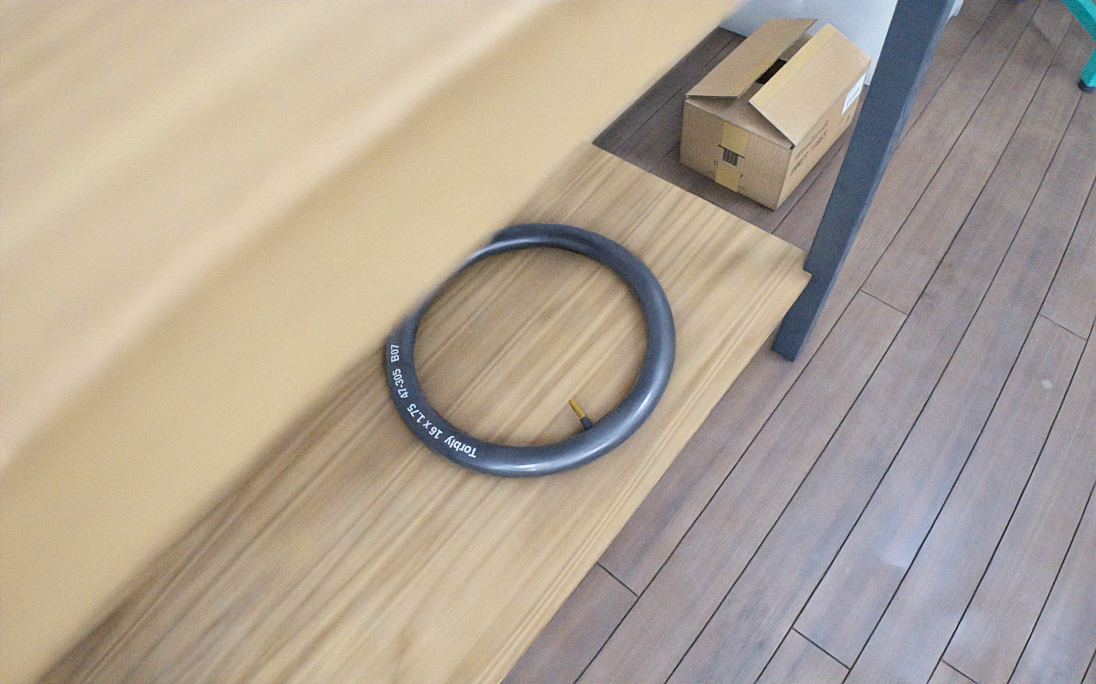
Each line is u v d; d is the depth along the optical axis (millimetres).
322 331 75
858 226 748
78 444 56
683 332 806
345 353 80
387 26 73
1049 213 1111
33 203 64
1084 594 782
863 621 805
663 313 788
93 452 58
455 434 732
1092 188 1132
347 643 651
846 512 880
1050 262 1057
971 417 931
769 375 1001
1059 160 1175
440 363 817
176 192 62
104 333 54
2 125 73
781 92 1061
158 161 65
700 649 809
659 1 94
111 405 57
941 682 754
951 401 948
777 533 876
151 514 68
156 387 60
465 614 657
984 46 1368
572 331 823
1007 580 806
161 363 59
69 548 60
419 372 813
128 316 55
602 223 912
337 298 74
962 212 1130
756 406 977
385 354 806
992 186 1155
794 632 808
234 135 65
